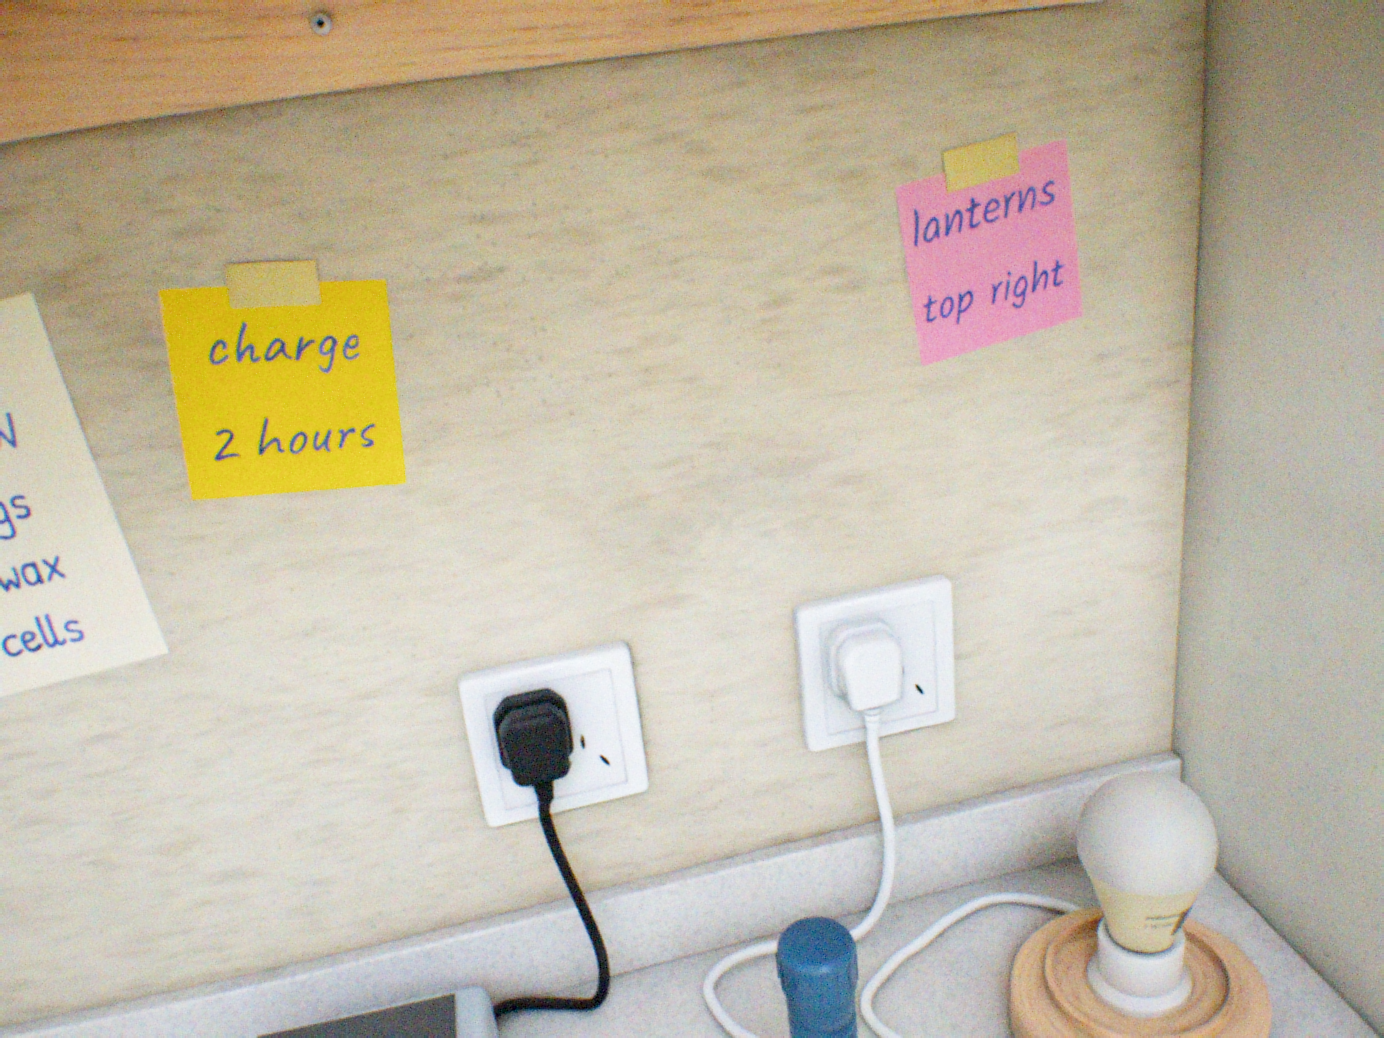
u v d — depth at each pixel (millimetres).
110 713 562
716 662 630
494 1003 658
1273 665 616
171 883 600
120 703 561
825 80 538
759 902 677
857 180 557
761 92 533
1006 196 576
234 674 570
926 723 665
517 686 597
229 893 610
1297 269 544
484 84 505
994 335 600
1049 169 577
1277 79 532
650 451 580
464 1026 553
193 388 519
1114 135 579
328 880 621
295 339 522
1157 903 538
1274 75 533
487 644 595
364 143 502
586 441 570
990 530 641
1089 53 562
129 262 496
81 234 488
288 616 566
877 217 566
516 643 599
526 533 579
